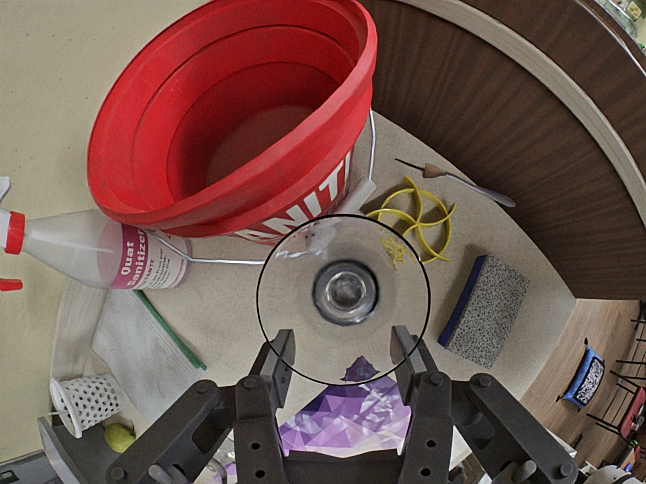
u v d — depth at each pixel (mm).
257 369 90
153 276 224
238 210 112
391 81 254
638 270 90
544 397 841
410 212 263
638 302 675
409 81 233
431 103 240
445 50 157
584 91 72
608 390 638
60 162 149
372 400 238
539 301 221
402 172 271
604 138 77
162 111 171
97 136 112
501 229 243
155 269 223
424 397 63
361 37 95
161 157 184
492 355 197
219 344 273
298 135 76
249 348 267
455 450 207
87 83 124
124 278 183
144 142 160
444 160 266
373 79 273
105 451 221
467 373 226
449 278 247
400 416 230
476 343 203
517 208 260
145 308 286
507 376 214
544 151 157
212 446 61
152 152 171
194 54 157
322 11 112
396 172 272
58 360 227
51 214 167
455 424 66
